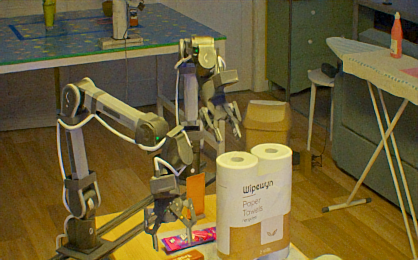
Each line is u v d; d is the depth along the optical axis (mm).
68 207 2323
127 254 2382
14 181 5429
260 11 7215
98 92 2203
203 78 2409
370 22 7249
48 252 4473
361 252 4465
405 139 4764
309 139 5958
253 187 2216
